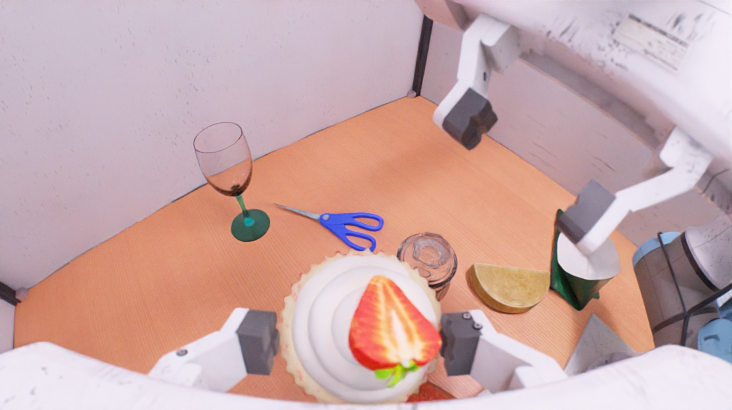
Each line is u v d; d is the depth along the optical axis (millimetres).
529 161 649
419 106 780
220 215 492
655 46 53
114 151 364
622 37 59
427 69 759
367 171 590
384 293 92
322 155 615
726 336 156
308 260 447
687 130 51
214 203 509
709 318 182
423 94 818
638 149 427
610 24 61
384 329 79
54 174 300
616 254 394
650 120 68
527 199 568
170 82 377
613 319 387
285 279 422
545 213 545
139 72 331
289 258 447
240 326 84
